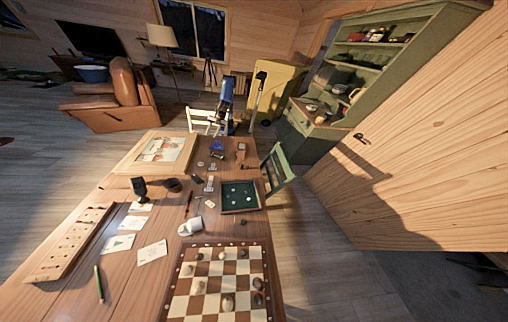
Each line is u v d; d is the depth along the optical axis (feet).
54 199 3.911
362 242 3.740
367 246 3.628
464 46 1.943
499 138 1.804
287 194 5.119
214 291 1.362
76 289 1.367
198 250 1.601
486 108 1.858
